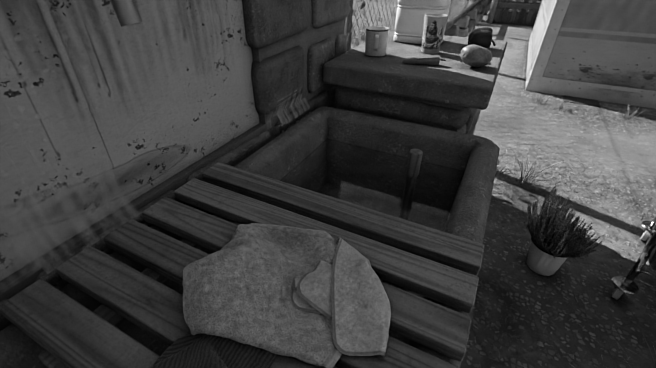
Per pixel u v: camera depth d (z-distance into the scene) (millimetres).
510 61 3828
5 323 504
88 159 589
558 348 1039
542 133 2288
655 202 1652
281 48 973
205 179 770
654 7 2400
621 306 1163
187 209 656
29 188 521
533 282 1248
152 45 639
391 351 422
